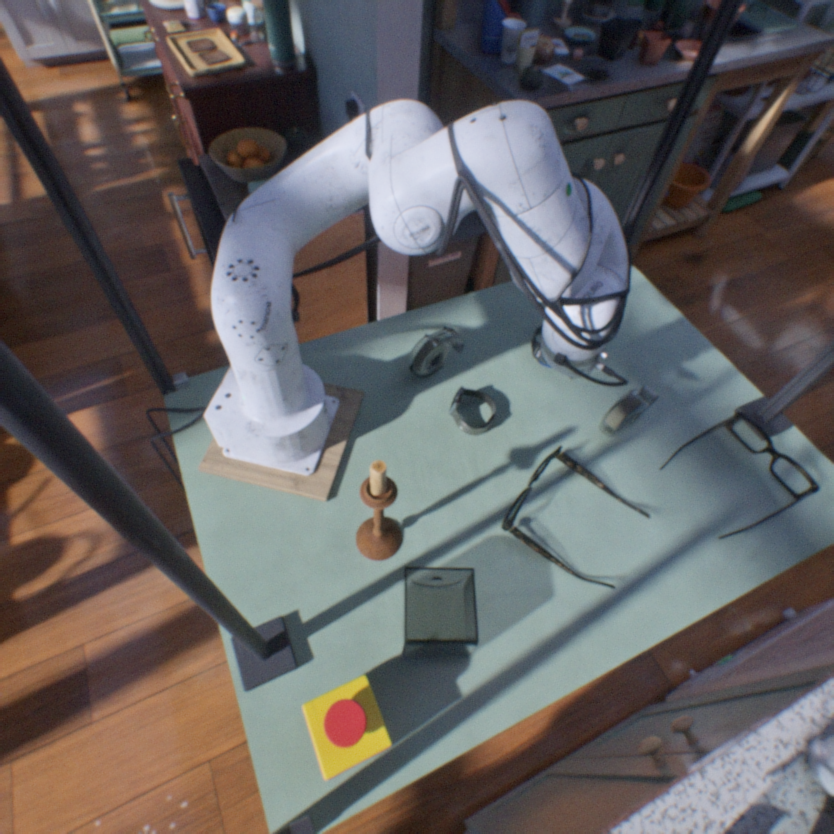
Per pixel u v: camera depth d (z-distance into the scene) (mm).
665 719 1070
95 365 1943
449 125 415
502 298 923
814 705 623
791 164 2758
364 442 745
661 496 716
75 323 2056
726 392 825
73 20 3094
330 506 688
